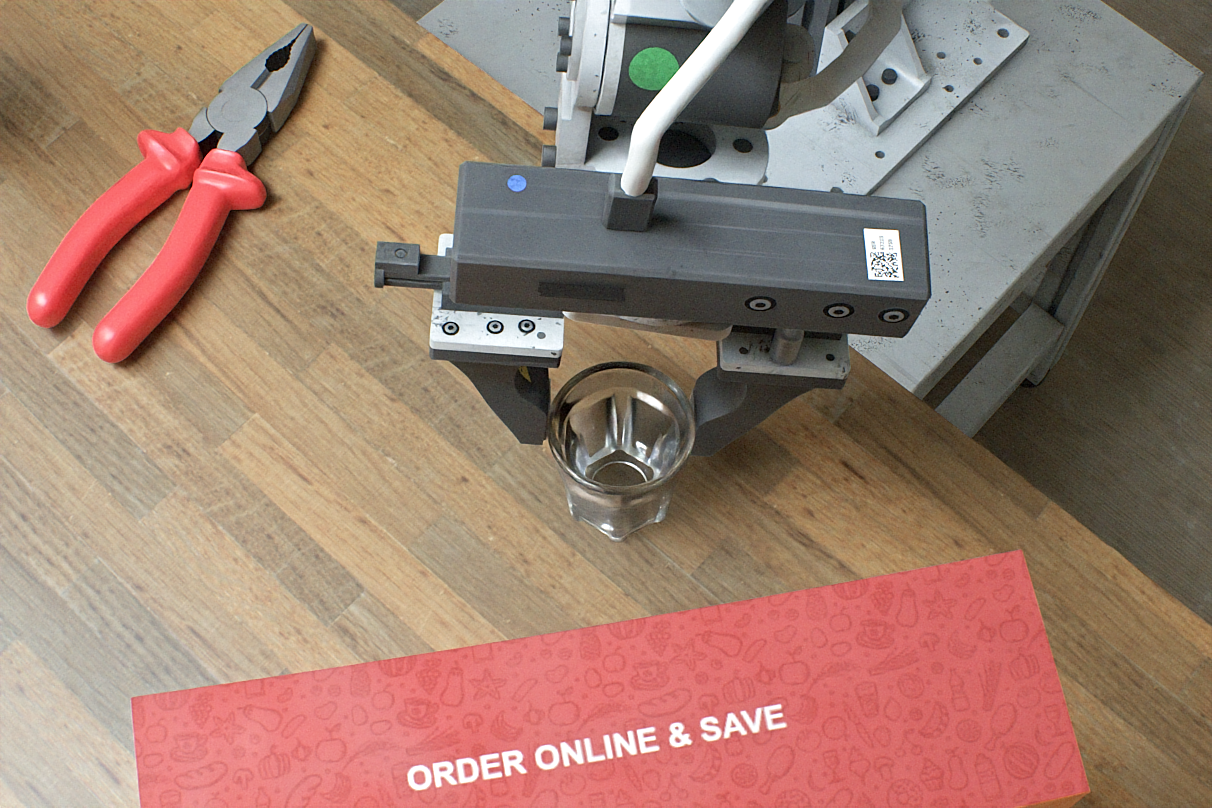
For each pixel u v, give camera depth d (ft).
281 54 2.290
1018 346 4.640
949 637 1.216
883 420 2.076
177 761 1.167
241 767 1.166
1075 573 1.982
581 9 1.366
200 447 2.051
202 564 1.979
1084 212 3.600
